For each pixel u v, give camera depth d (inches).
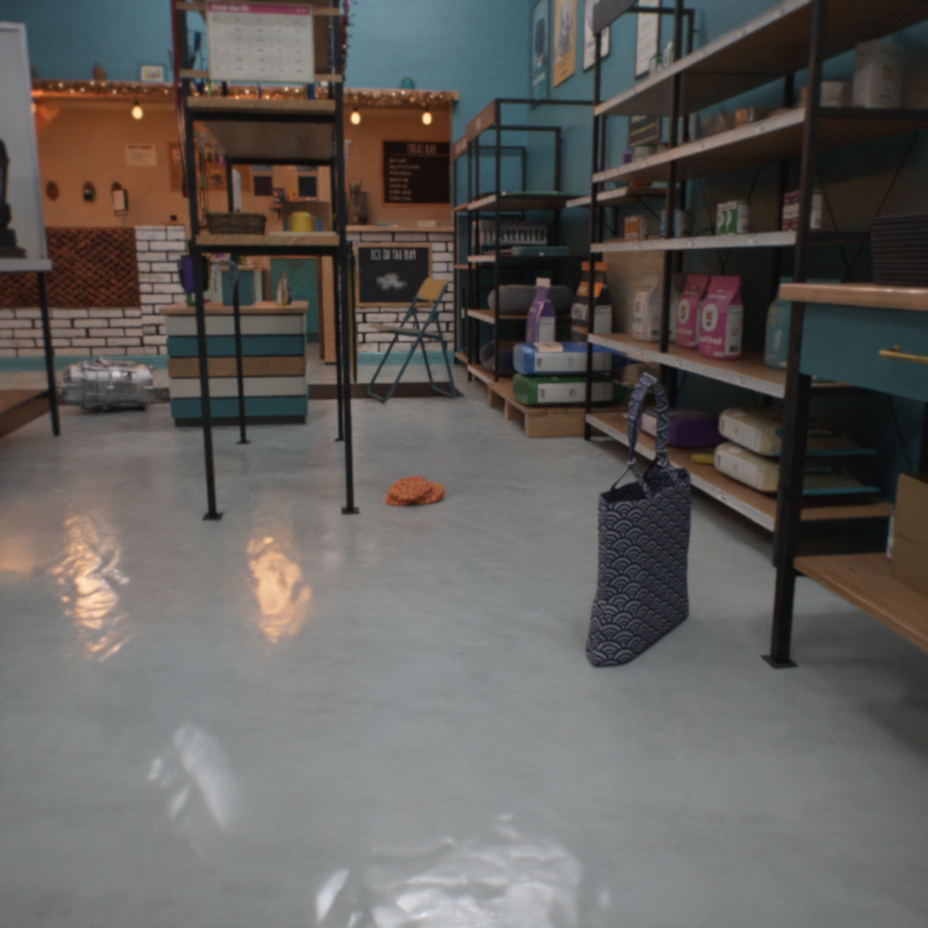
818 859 51.03
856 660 76.56
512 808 55.79
